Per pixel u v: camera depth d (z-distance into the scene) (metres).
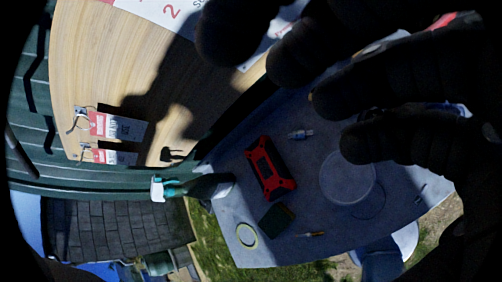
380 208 0.228
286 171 0.356
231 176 0.466
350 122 0.295
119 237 1.218
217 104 0.305
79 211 0.879
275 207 0.347
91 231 0.901
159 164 0.404
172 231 1.965
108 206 1.331
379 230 0.217
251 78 0.280
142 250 1.377
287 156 0.382
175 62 0.182
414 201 0.180
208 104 0.294
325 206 0.304
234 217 0.467
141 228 1.586
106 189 0.493
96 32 0.073
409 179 0.198
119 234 1.247
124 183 0.504
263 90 0.413
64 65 0.062
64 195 0.281
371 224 0.232
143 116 0.233
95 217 1.064
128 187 0.552
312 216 0.318
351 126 0.057
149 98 0.210
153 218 1.847
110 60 0.116
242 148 0.480
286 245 0.343
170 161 0.418
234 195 0.478
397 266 0.368
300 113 0.374
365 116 0.246
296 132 0.346
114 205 1.424
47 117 0.109
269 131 0.425
